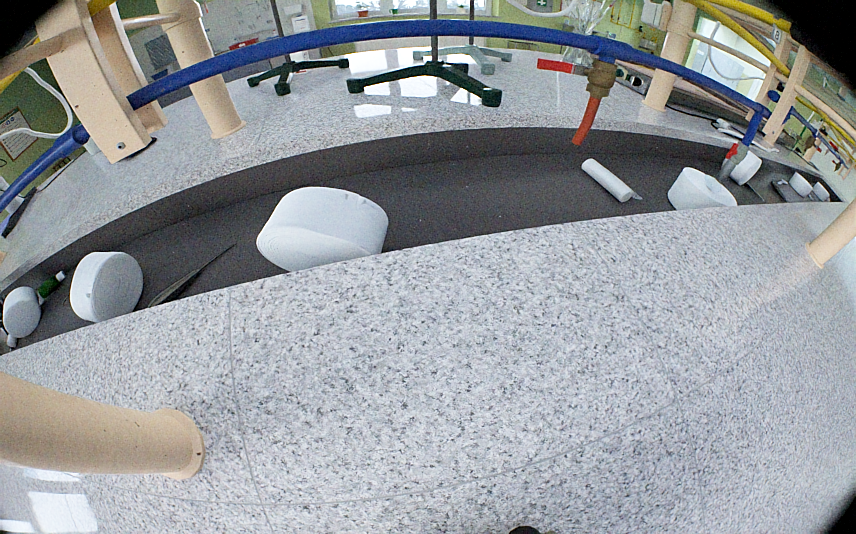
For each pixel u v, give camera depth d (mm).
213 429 177
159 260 394
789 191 529
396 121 382
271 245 297
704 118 529
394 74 434
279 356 208
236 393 193
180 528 124
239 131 416
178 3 132
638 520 124
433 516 146
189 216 437
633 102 497
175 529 123
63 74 57
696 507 116
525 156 485
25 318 300
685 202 387
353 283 238
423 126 399
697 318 207
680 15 193
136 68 120
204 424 179
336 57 731
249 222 420
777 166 553
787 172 590
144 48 1672
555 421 176
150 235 430
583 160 484
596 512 135
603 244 252
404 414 185
